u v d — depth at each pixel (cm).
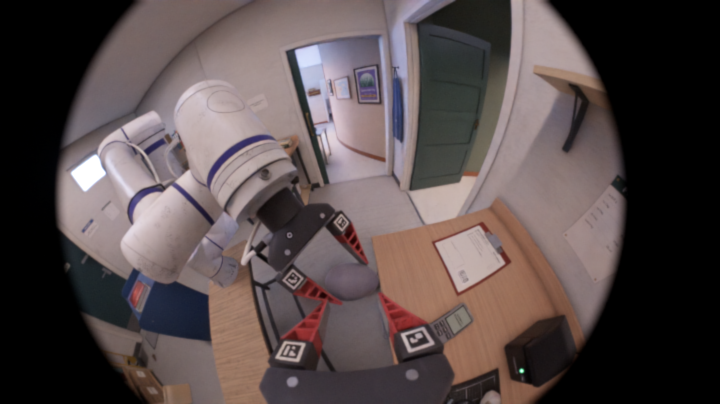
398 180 202.1
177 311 38.5
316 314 10.5
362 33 91.4
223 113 9.5
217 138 9.1
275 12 65.5
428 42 68.2
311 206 15.8
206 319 55.9
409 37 70.1
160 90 78.0
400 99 123.4
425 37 65.4
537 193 24.2
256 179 10.6
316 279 125.2
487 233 40.7
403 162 168.1
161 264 8.0
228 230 59.6
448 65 80.7
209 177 9.6
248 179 10.3
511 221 36.3
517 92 21.6
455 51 68.9
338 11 73.1
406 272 41.1
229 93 10.5
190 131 8.4
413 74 94.3
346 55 168.0
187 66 76.1
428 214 157.4
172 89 86.7
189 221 12.5
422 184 184.8
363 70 168.4
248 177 10.3
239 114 10.6
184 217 11.9
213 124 8.9
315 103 563.6
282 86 129.2
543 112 14.6
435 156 155.0
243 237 179.7
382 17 76.8
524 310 15.3
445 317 25.6
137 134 14.7
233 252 72.1
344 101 247.7
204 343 64.9
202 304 59.1
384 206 181.5
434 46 70.5
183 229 11.6
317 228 15.4
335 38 96.1
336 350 73.8
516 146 30.9
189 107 7.9
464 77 84.6
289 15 71.2
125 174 8.4
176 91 91.5
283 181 13.9
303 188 216.0
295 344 6.3
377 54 137.5
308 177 213.6
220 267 52.5
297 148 179.7
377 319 89.1
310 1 62.1
